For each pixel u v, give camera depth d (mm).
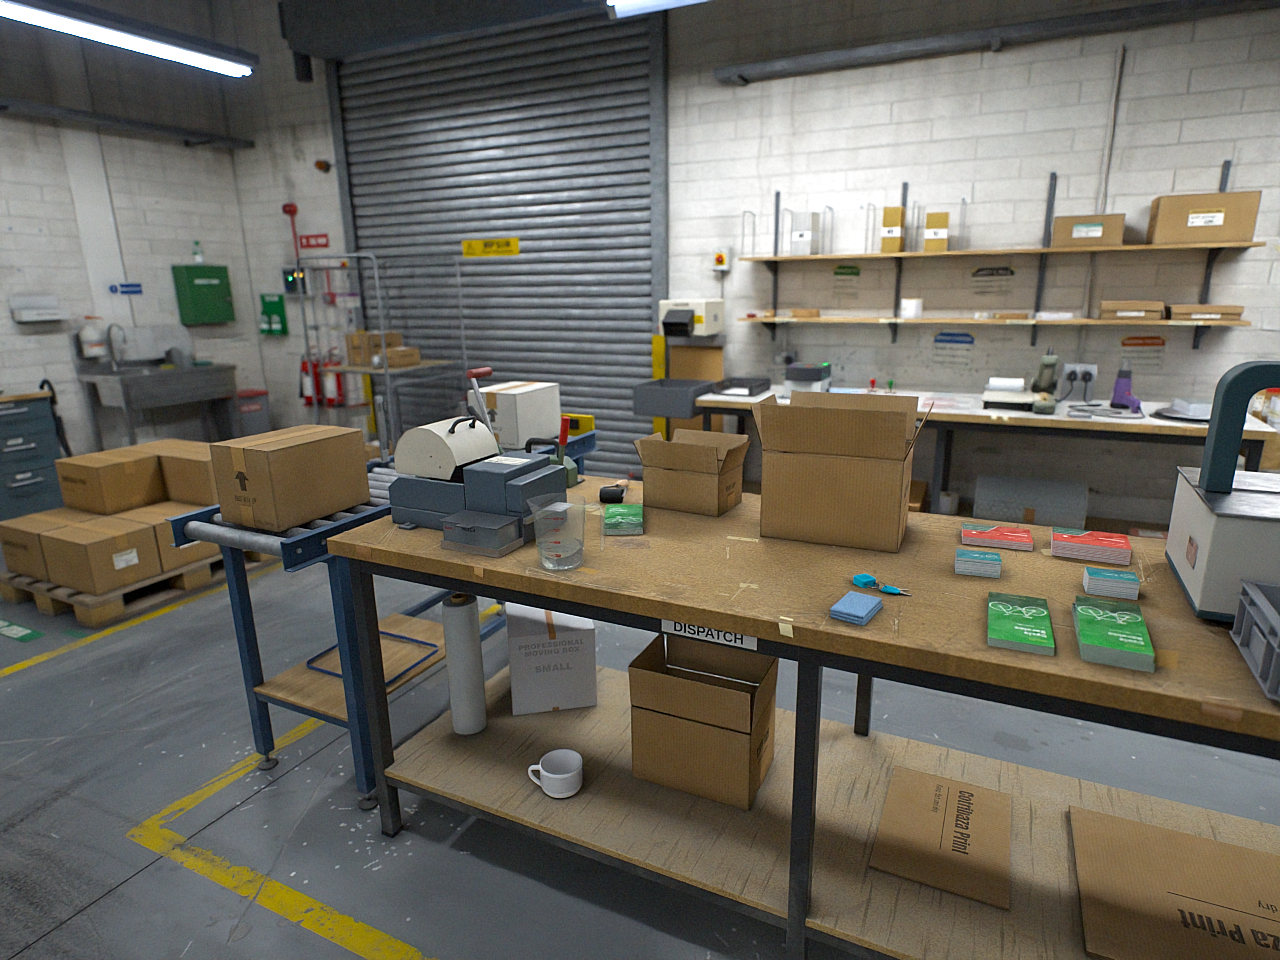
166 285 5966
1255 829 1745
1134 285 3791
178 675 2962
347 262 5970
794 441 1708
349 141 5696
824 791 1898
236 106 6189
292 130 5985
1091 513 4123
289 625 3388
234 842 2061
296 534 1968
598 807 1853
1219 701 1079
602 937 1743
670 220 4784
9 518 4613
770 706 1932
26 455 4660
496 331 5514
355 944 1733
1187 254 3666
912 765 1994
